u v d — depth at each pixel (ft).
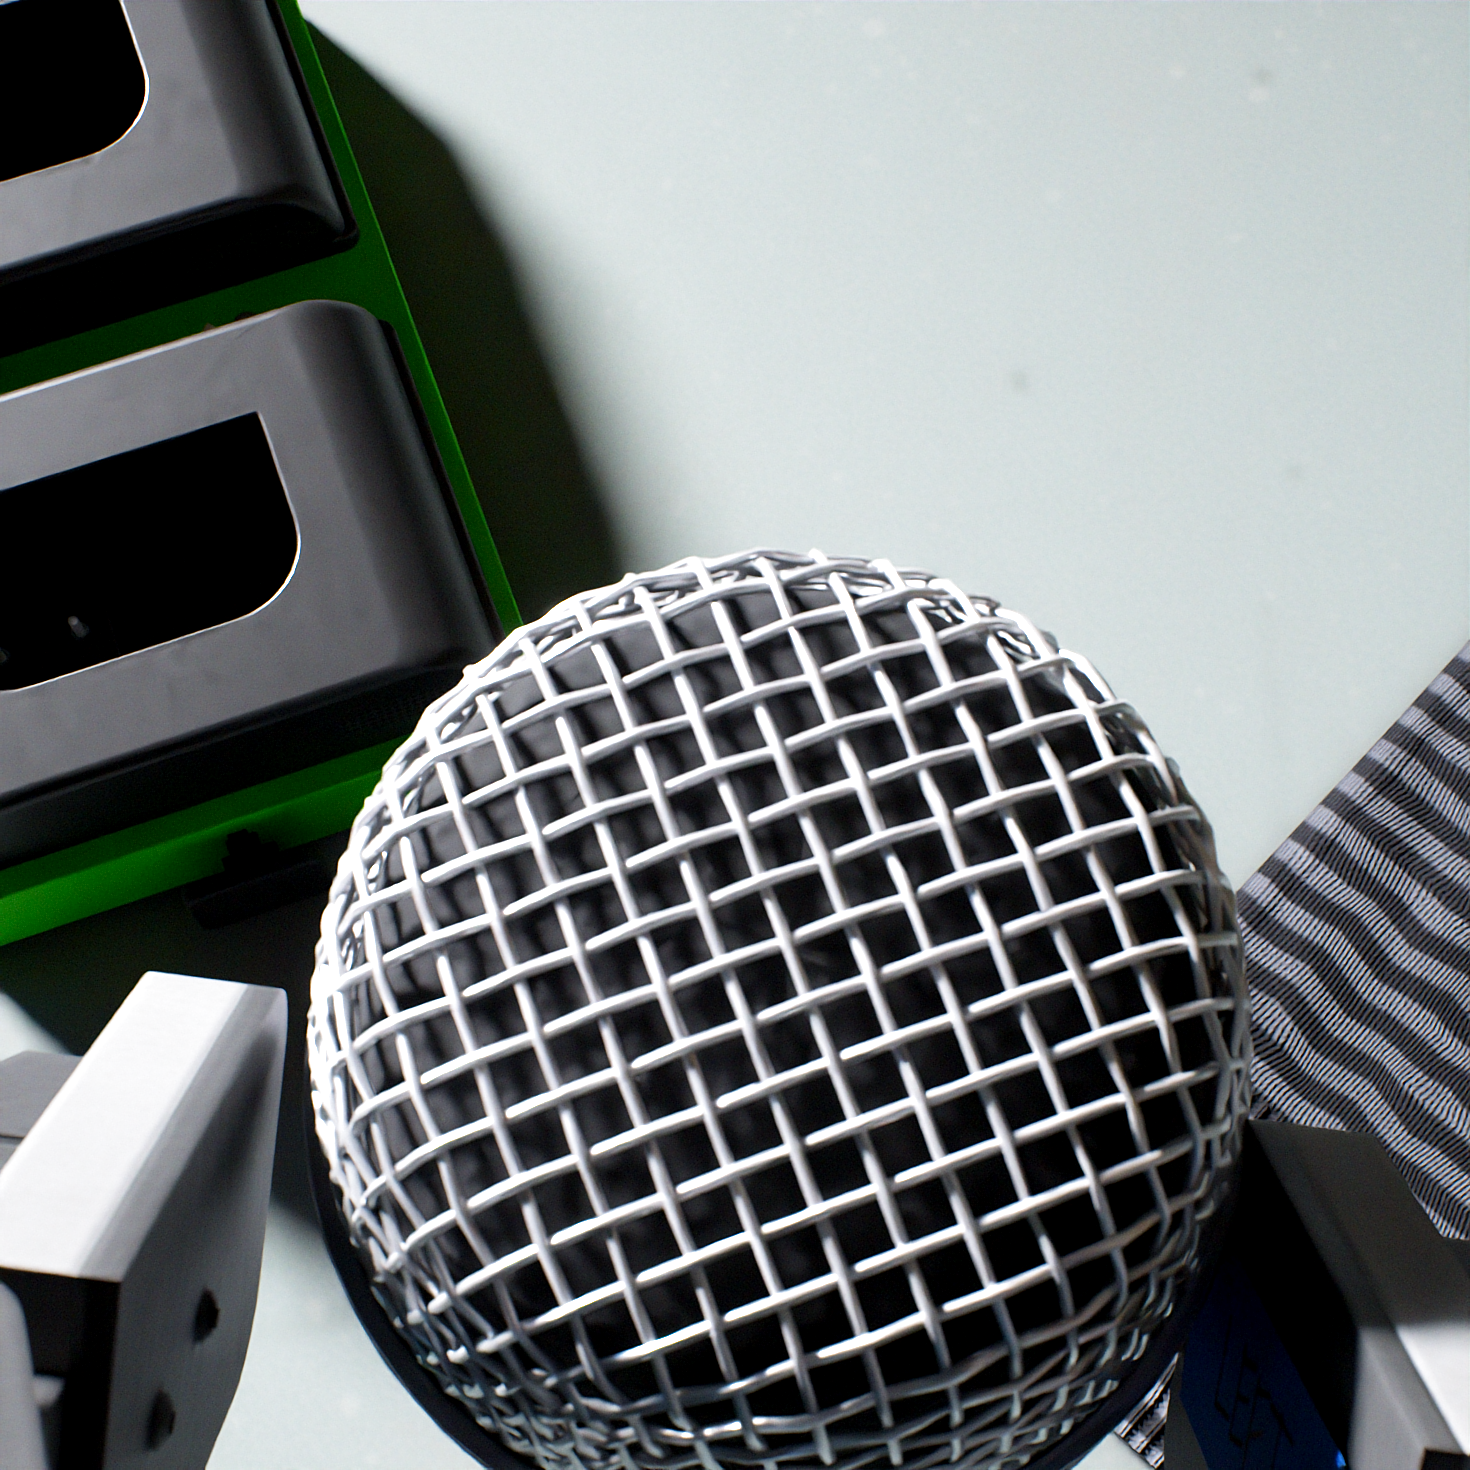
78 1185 0.325
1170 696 1.003
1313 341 1.055
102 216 0.954
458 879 0.349
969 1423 0.342
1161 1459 0.898
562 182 1.078
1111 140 1.087
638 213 1.073
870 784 0.346
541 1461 0.382
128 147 0.964
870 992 0.335
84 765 0.883
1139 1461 0.907
